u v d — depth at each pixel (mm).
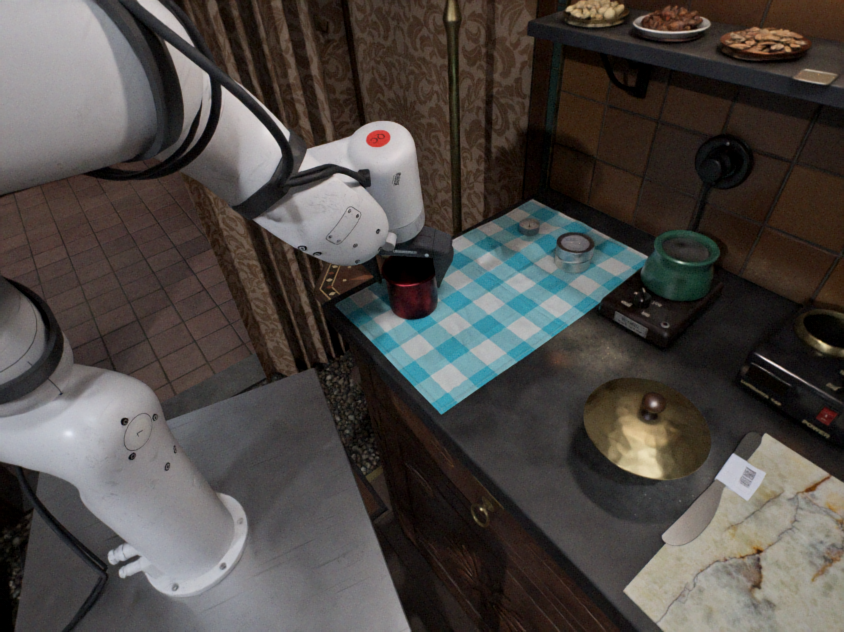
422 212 607
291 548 614
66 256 2622
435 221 1519
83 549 597
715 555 503
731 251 796
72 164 253
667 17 610
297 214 418
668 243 734
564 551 518
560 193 1035
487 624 1109
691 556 504
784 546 505
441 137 1300
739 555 501
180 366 1984
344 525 631
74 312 2279
